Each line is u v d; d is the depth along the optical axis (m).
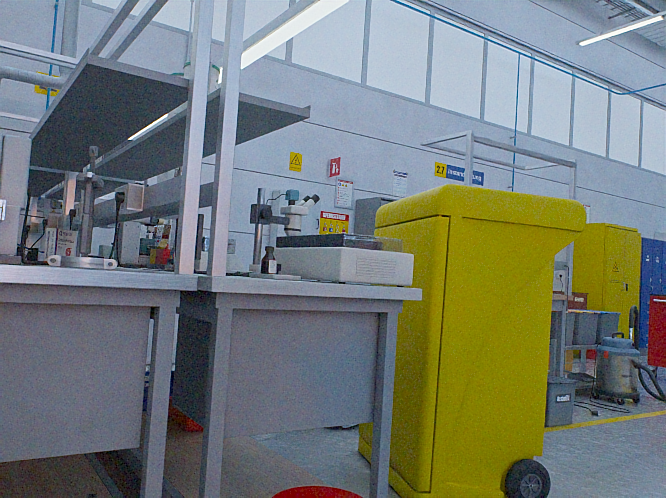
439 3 7.266
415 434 2.285
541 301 2.420
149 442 1.452
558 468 2.929
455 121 7.411
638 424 4.065
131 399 1.474
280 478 1.963
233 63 1.566
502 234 2.366
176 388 1.929
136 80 1.502
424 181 7.105
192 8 5.439
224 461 2.101
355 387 1.869
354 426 3.503
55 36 4.803
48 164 2.917
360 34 6.632
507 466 2.357
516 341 2.385
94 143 2.330
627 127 9.767
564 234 2.437
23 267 1.264
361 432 2.949
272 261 1.932
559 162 4.582
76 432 1.401
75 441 1.400
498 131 7.871
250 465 2.076
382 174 6.737
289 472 2.029
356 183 6.526
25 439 1.340
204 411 1.712
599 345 5.222
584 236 8.522
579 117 9.001
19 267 1.260
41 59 3.106
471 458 2.319
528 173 8.222
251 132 1.979
